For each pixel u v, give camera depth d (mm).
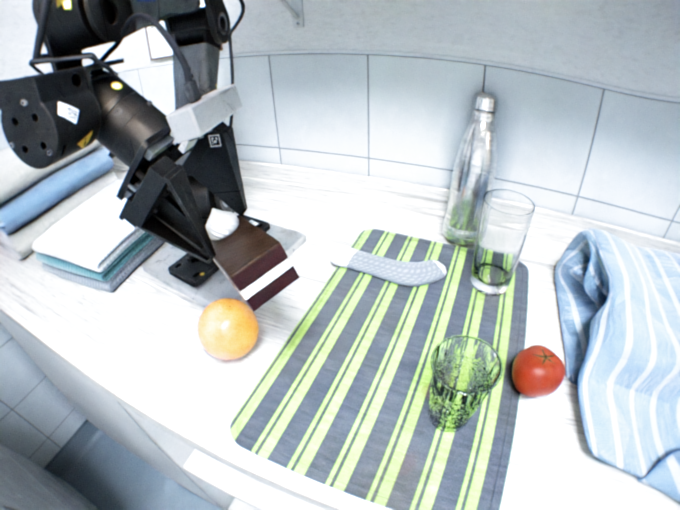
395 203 733
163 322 519
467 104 571
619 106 458
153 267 598
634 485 291
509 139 576
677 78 403
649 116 444
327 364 452
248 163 817
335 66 619
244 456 360
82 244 567
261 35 631
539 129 543
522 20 453
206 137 358
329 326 502
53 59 237
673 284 388
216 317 423
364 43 577
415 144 653
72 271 568
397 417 390
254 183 846
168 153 315
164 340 491
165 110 827
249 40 646
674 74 402
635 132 467
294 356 463
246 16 615
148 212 290
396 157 683
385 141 672
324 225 706
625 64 422
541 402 388
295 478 341
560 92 492
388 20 537
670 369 315
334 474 340
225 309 431
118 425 759
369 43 574
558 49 456
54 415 1028
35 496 579
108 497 1032
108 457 1155
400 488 324
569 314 478
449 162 647
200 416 398
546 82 493
